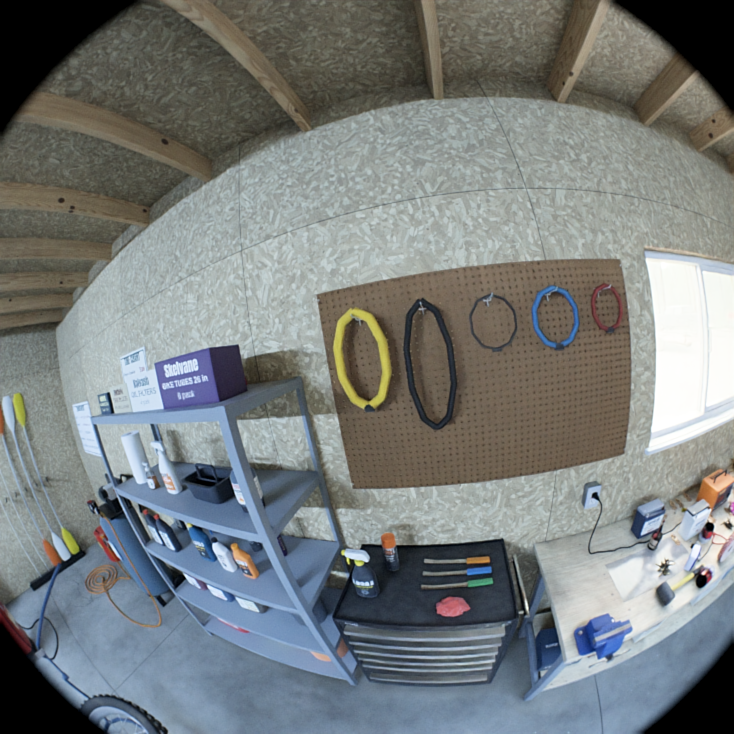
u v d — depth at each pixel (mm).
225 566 994
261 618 1054
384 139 853
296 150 934
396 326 965
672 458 774
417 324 947
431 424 932
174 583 1570
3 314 840
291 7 235
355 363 1022
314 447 1123
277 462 1219
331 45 476
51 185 405
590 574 691
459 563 967
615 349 785
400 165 867
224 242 1086
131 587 1455
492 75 629
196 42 248
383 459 1066
